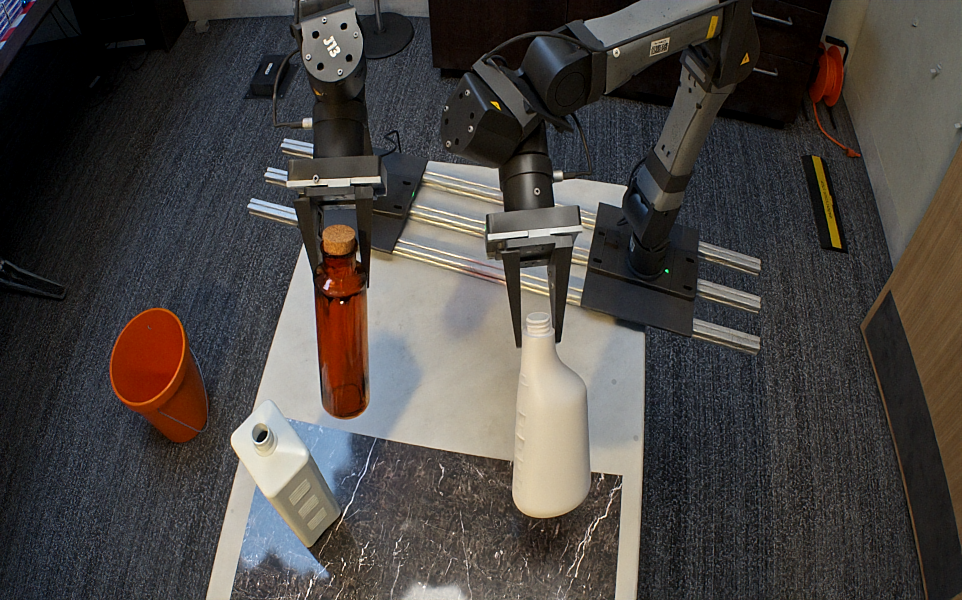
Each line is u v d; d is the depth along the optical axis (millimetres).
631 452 860
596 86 624
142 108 2463
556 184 1117
